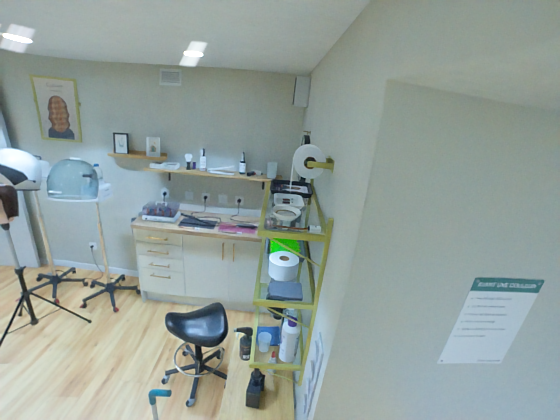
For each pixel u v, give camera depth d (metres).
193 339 1.635
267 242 1.269
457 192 0.551
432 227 0.576
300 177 1.691
